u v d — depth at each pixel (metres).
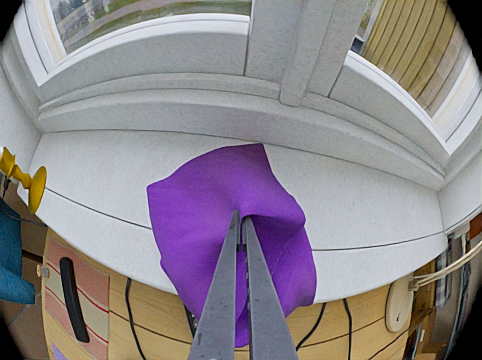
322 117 0.153
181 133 0.187
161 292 0.248
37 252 0.500
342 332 0.222
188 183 0.153
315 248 0.145
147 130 0.187
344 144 0.163
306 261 0.125
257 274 0.063
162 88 0.154
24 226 0.393
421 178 0.173
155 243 0.137
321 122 0.149
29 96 0.102
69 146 0.172
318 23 0.080
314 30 0.086
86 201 0.144
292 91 0.137
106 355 0.162
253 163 0.168
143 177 0.162
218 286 0.057
